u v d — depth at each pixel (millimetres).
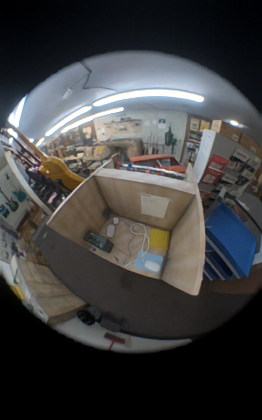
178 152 3073
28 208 1434
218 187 859
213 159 678
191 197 355
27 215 1291
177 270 270
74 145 3960
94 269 1125
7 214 693
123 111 2418
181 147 2870
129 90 646
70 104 601
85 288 873
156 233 632
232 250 350
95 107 1232
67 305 374
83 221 481
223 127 415
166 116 2176
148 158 1723
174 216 498
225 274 330
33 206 1583
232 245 374
